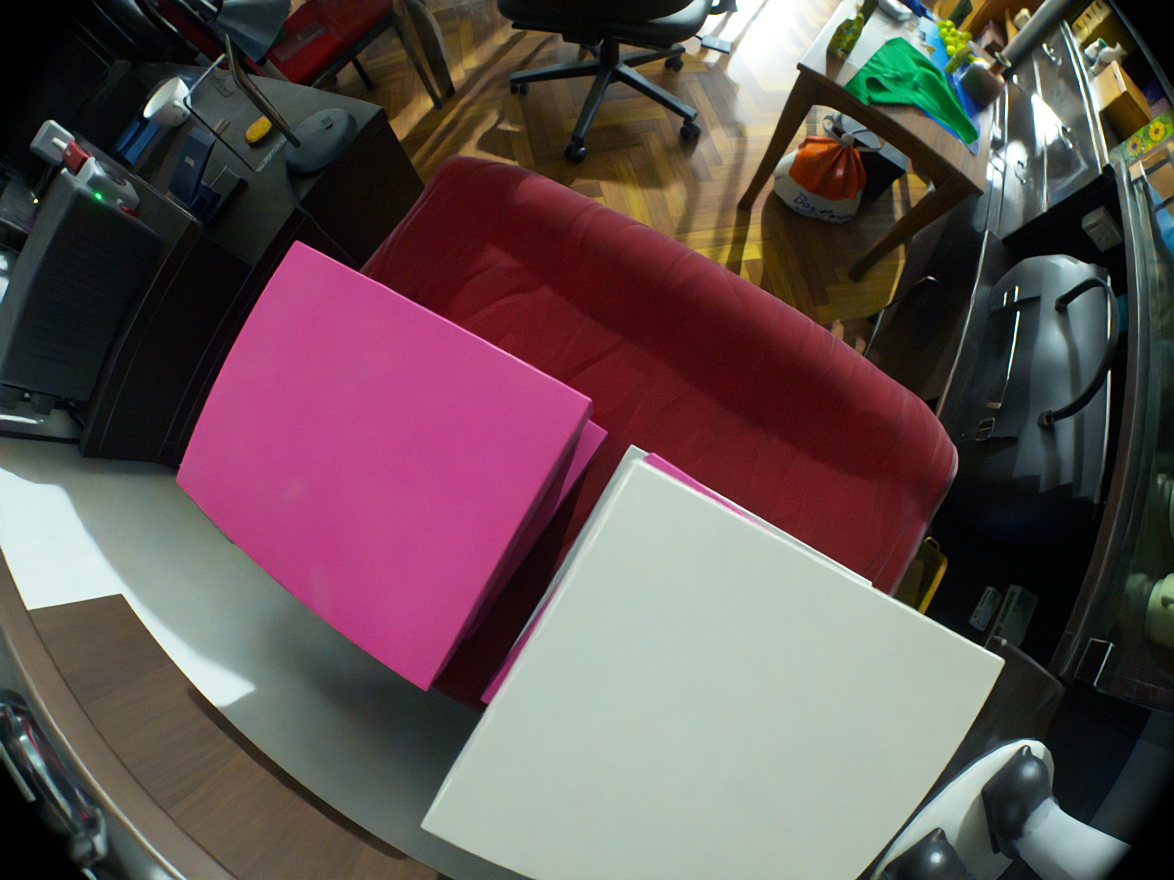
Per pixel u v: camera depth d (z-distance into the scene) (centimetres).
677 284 30.2
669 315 30.7
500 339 31.2
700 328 30.4
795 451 30.4
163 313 33.0
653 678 11.1
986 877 19.3
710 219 118.7
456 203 31.2
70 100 30.3
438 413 17.9
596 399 30.8
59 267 19.1
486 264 31.5
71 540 21.8
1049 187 48.5
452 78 124.8
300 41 72.6
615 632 11.2
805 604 11.2
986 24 93.5
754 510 30.1
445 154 121.2
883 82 62.2
